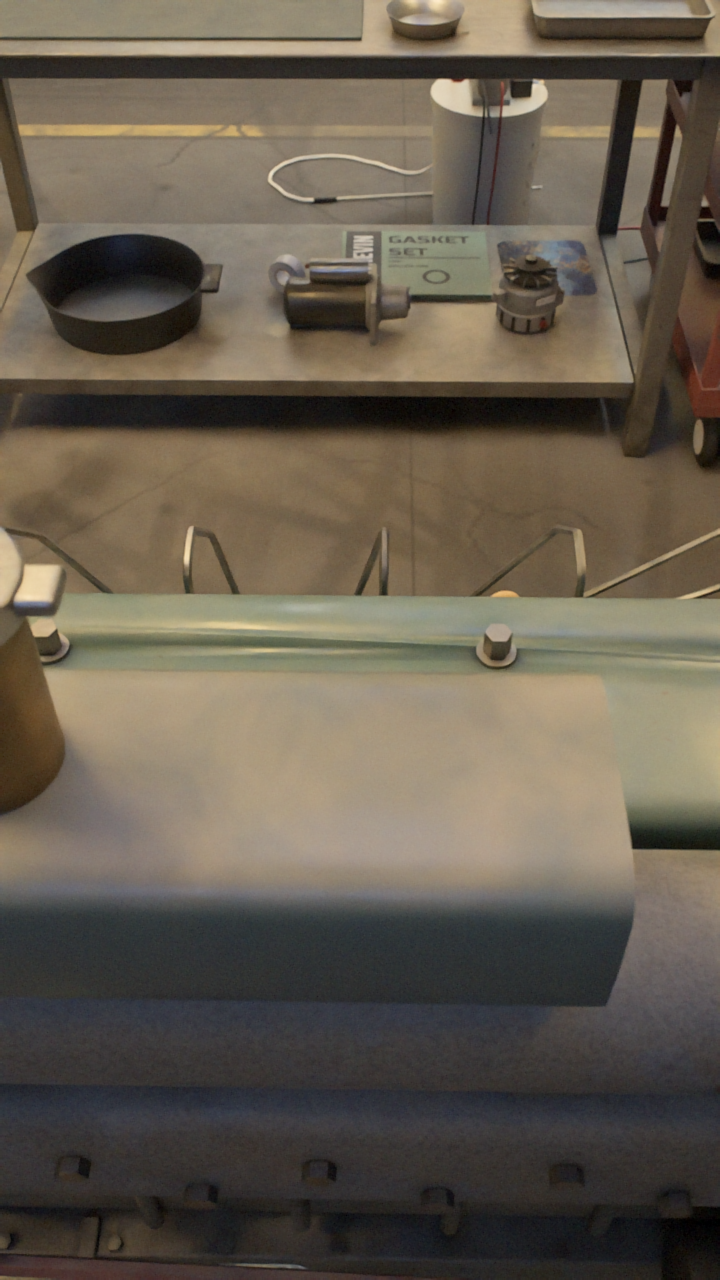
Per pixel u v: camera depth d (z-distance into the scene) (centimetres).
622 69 204.2
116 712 43.0
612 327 268.4
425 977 41.3
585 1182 59.1
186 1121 56.5
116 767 41.2
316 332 267.6
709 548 244.0
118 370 257.8
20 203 296.1
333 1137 56.6
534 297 258.6
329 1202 94.2
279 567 240.8
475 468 262.4
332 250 292.8
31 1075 48.9
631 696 61.8
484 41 202.9
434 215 333.3
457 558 242.4
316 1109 56.4
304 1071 48.2
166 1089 56.9
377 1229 98.5
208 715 42.9
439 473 261.2
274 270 275.8
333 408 277.9
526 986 41.7
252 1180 59.8
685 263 229.7
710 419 254.0
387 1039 47.2
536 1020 46.9
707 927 47.6
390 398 280.5
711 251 286.9
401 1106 56.4
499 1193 60.8
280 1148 57.0
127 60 204.6
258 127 382.4
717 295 273.7
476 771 41.0
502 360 259.6
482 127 302.1
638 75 204.9
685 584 236.8
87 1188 61.4
